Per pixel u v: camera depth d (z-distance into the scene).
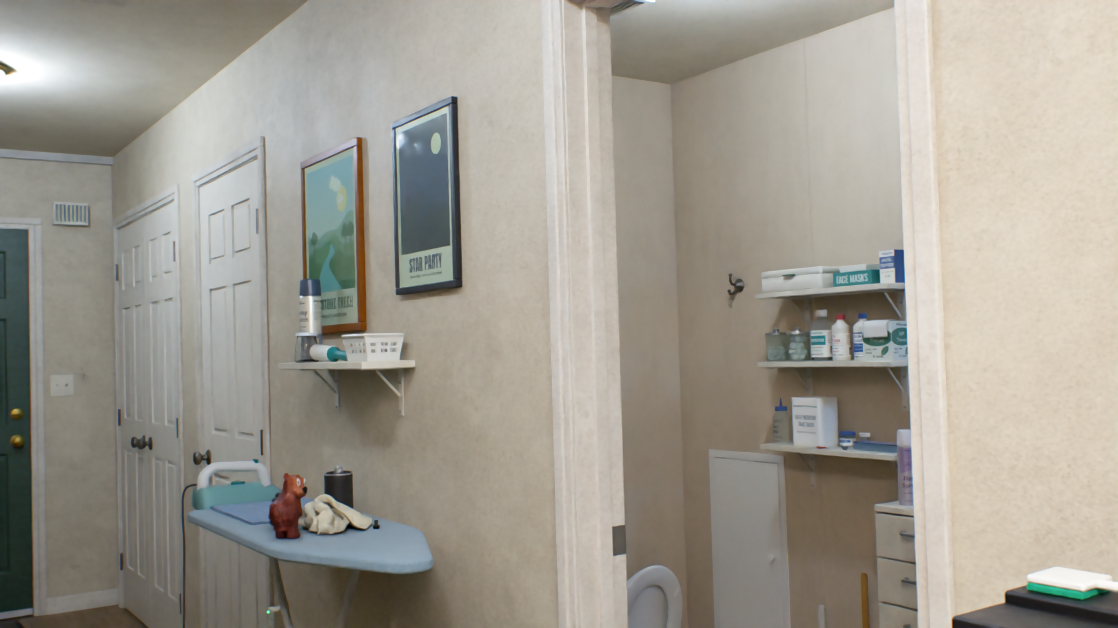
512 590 2.323
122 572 5.626
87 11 3.363
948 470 1.394
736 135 4.180
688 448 4.431
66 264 5.656
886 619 3.149
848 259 3.717
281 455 3.555
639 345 4.358
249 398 3.841
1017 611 1.041
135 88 4.328
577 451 2.118
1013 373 1.321
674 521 4.425
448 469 2.567
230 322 4.018
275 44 3.577
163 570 4.900
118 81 4.213
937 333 1.396
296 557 2.373
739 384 4.175
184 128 4.545
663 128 4.479
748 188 4.126
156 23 3.503
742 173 4.153
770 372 4.035
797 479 3.924
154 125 4.986
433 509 2.634
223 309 4.098
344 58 3.084
